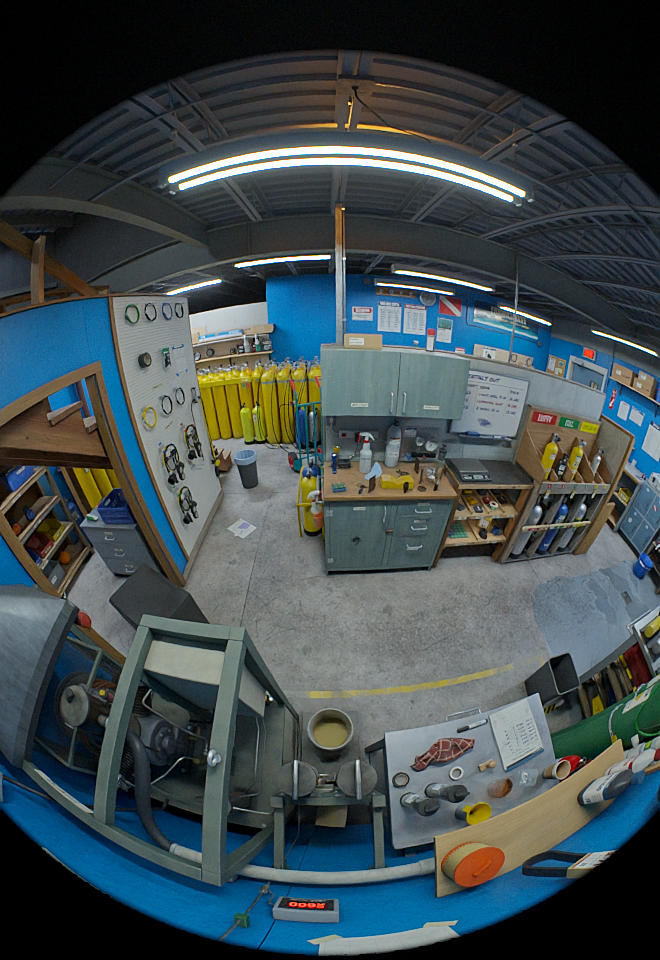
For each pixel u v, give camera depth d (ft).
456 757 2.053
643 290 1.947
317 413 13.852
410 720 4.585
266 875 0.657
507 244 5.190
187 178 1.169
